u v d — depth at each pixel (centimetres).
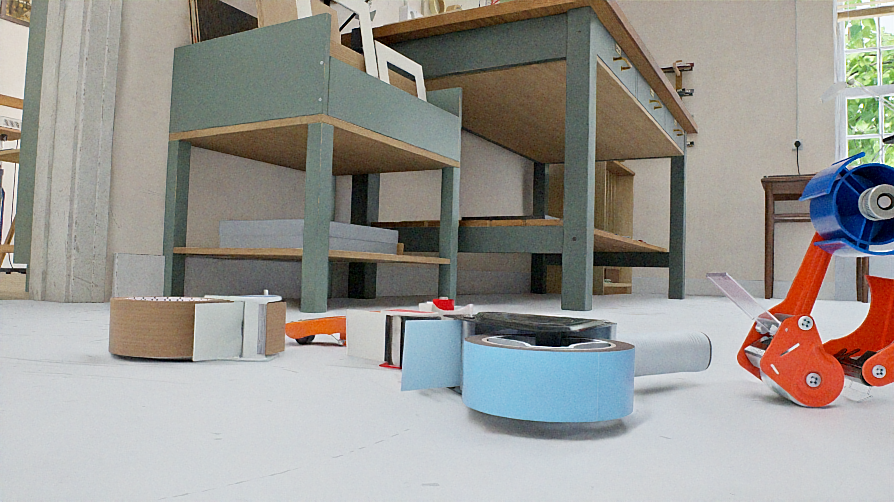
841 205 49.7
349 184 224.9
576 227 179.5
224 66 150.7
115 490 24.5
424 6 264.1
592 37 182.1
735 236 427.6
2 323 87.4
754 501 25.6
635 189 461.9
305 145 161.4
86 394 42.4
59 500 23.1
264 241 151.4
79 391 43.3
